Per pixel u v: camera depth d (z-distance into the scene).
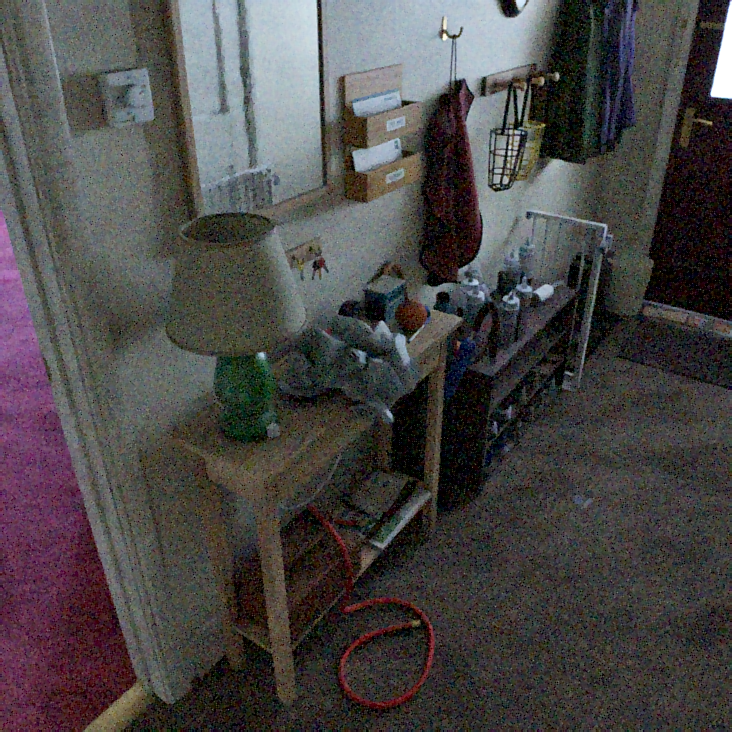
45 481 2.513
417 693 1.784
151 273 1.316
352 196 1.755
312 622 1.735
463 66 2.087
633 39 3.001
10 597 2.049
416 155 1.870
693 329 3.530
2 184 1.096
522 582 2.105
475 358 2.286
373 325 1.852
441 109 1.990
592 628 1.955
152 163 1.243
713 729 1.684
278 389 1.581
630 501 2.415
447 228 2.102
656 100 3.337
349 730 1.697
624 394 3.007
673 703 1.748
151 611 1.581
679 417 2.855
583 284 3.445
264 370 1.365
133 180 1.220
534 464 2.596
